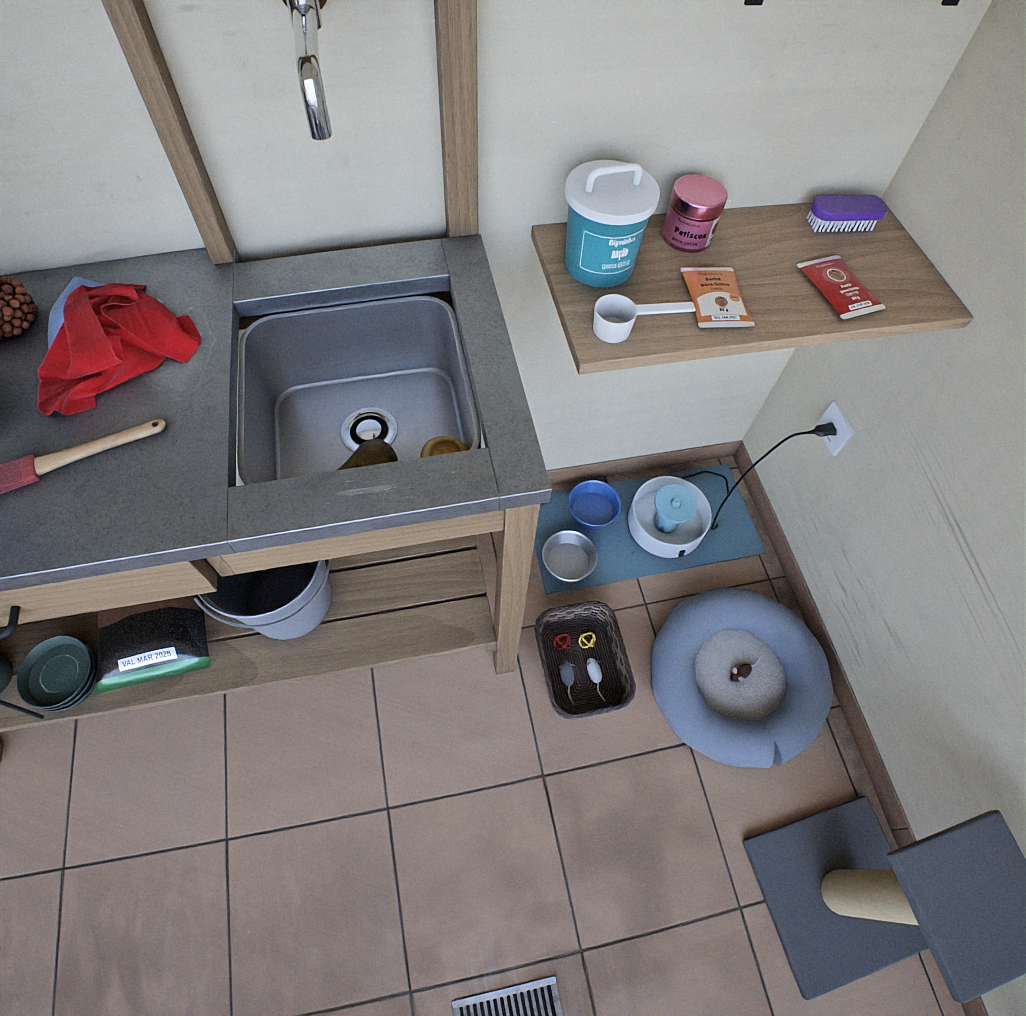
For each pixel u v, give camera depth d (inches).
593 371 34.73
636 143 36.12
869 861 50.25
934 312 37.35
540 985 46.17
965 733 43.02
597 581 62.71
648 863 50.70
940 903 34.13
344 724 55.30
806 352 54.75
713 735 52.61
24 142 29.04
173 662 46.35
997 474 37.59
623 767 54.37
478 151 34.70
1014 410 35.72
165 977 45.46
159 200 33.14
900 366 44.13
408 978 46.28
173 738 54.05
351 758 53.93
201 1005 44.73
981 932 33.42
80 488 27.92
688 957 47.48
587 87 32.74
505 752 54.67
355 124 32.01
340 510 27.86
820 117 36.73
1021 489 36.08
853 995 46.36
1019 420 35.51
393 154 33.85
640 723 56.28
